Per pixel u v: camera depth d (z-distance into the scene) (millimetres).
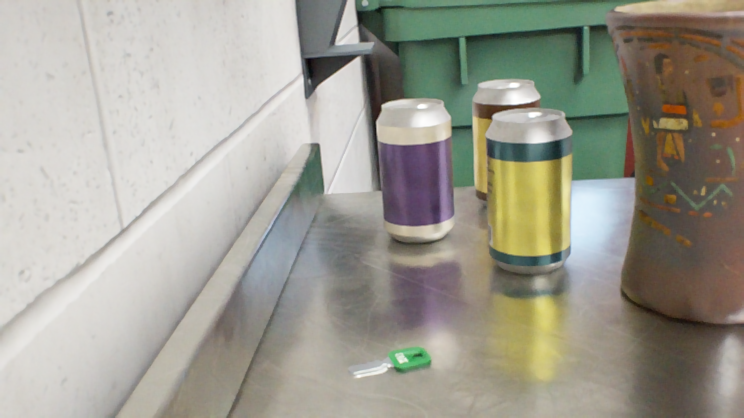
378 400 423
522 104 689
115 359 370
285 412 419
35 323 299
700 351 449
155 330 424
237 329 444
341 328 513
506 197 558
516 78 1770
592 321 495
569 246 579
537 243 560
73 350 329
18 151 293
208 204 536
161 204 443
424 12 1696
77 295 335
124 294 385
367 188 1836
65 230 327
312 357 477
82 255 341
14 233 287
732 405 394
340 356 475
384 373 451
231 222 594
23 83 299
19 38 298
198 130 521
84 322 340
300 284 592
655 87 453
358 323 518
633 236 521
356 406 419
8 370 279
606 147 1838
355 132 1612
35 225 302
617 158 1853
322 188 812
